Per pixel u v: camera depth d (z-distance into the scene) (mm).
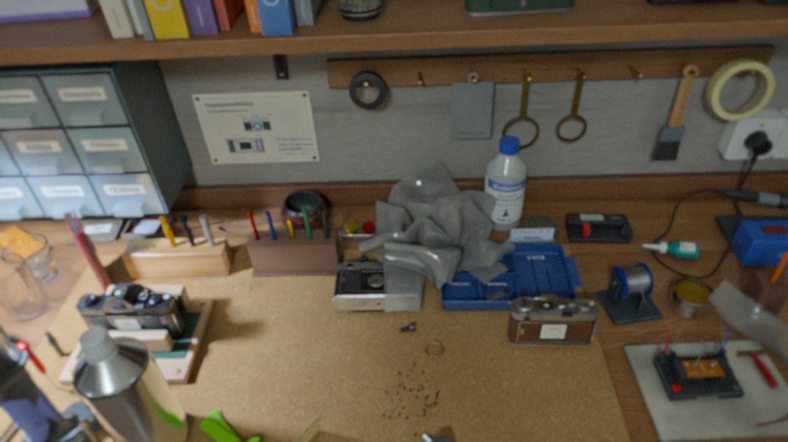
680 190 1089
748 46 911
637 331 859
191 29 745
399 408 772
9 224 1133
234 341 874
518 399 774
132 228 1099
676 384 757
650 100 989
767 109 994
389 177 1108
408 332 872
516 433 736
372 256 1008
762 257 934
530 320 800
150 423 671
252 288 960
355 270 949
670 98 986
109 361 620
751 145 983
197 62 957
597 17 729
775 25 700
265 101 1002
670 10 737
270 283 967
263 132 1043
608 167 1083
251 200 1123
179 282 979
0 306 959
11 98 836
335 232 955
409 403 777
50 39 757
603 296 905
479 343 850
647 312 876
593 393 776
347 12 745
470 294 922
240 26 761
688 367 764
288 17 714
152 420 671
